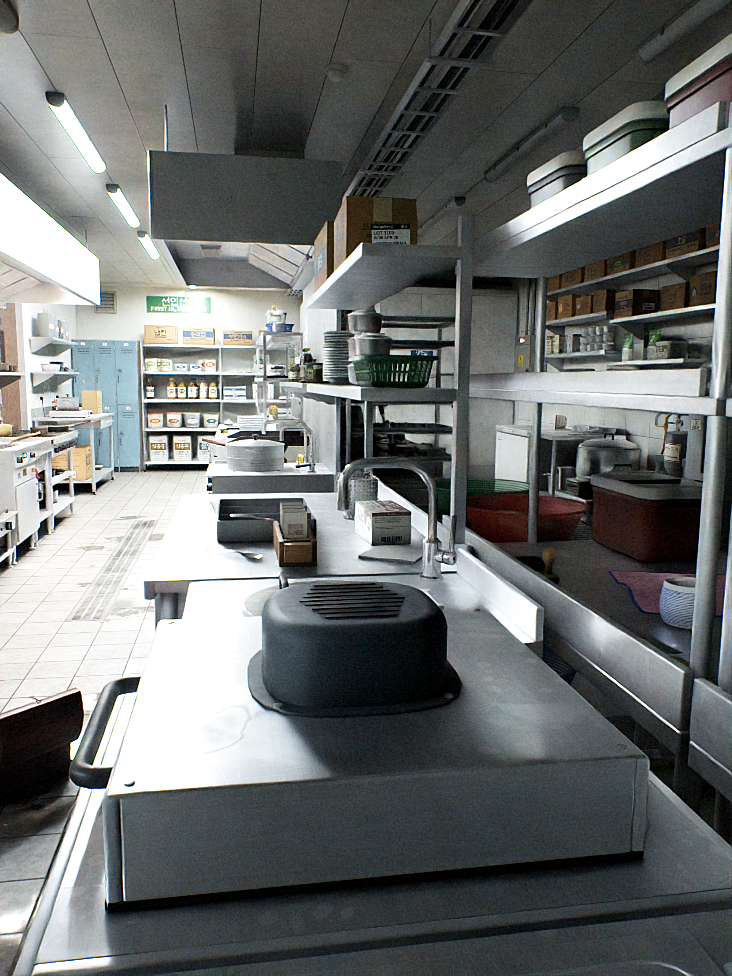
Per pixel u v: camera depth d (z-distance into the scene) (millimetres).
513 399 1604
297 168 3835
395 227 2007
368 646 811
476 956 576
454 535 1690
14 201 4424
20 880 2017
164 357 11121
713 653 1278
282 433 4078
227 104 3777
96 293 7040
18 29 2991
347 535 2218
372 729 774
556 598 1361
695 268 5643
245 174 3799
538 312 2046
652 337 5925
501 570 1642
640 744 2358
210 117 3967
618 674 1143
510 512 2497
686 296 5354
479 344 9111
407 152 4127
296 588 959
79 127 4024
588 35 2983
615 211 1250
